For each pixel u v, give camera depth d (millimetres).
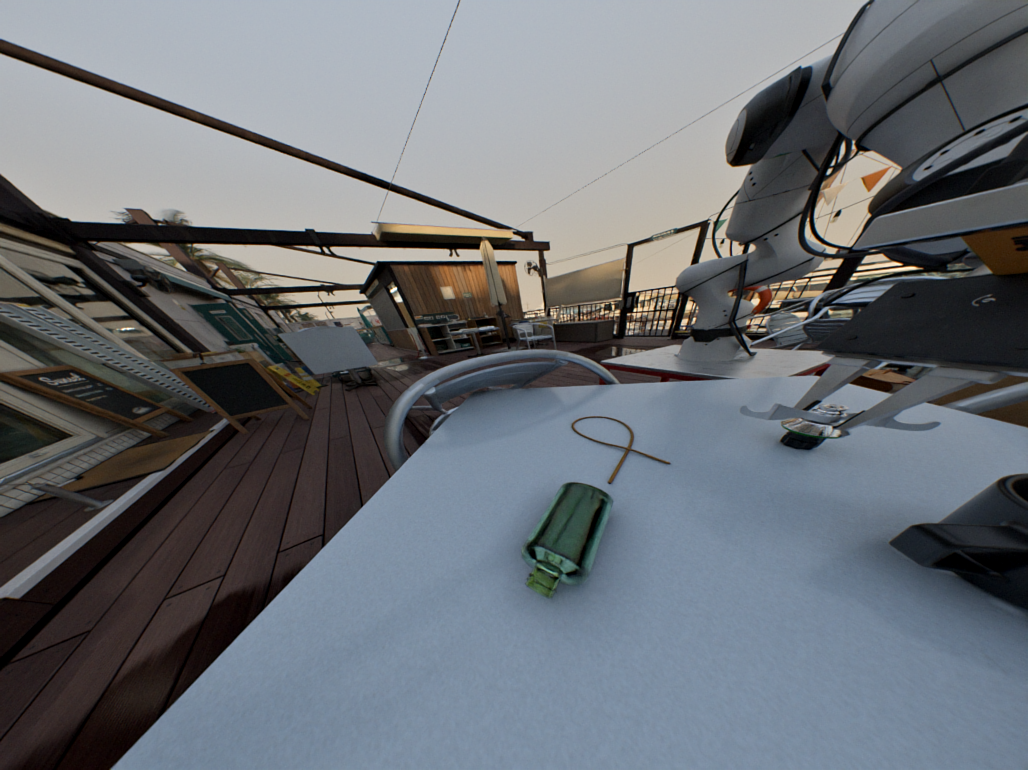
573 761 98
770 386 437
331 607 163
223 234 2868
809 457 250
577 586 159
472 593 162
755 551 167
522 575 169
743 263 534
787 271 519
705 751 97
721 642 126
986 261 158
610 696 113
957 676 107
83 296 2368
